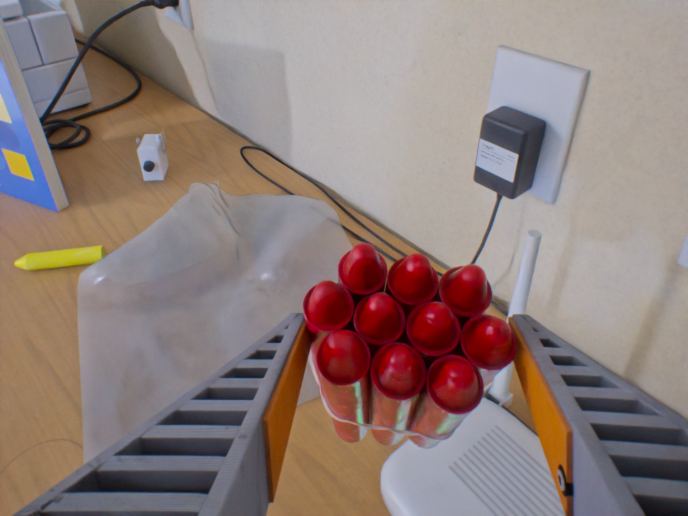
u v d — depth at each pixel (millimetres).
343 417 169
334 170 731
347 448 455
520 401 488
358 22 593
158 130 888
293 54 703
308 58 682
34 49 869
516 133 450
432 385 135
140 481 95
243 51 790
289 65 718
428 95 558
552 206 499
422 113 573
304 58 688
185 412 112
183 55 937
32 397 503
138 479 95
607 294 493
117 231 684
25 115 647
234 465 94
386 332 139
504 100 485
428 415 150
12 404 498
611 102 426
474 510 389
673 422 102
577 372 120
